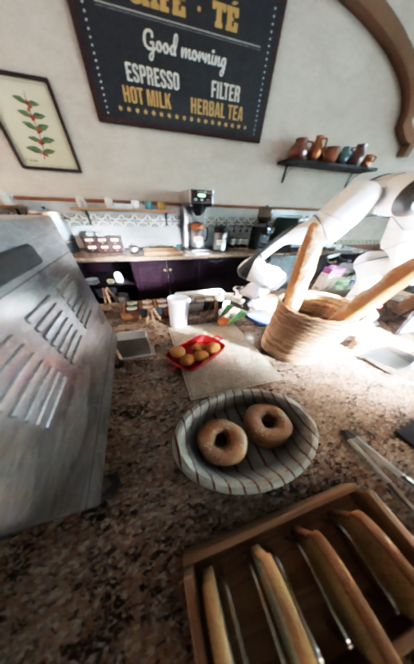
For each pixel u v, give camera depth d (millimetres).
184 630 219
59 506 163
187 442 354
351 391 524
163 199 2093
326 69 1662
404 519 304
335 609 213
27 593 237
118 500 315
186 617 226
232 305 803
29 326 178
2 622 220
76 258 1794
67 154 1651
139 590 241
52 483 161
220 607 196
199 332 752
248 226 2579
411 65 1727
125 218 2130
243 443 341
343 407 479
